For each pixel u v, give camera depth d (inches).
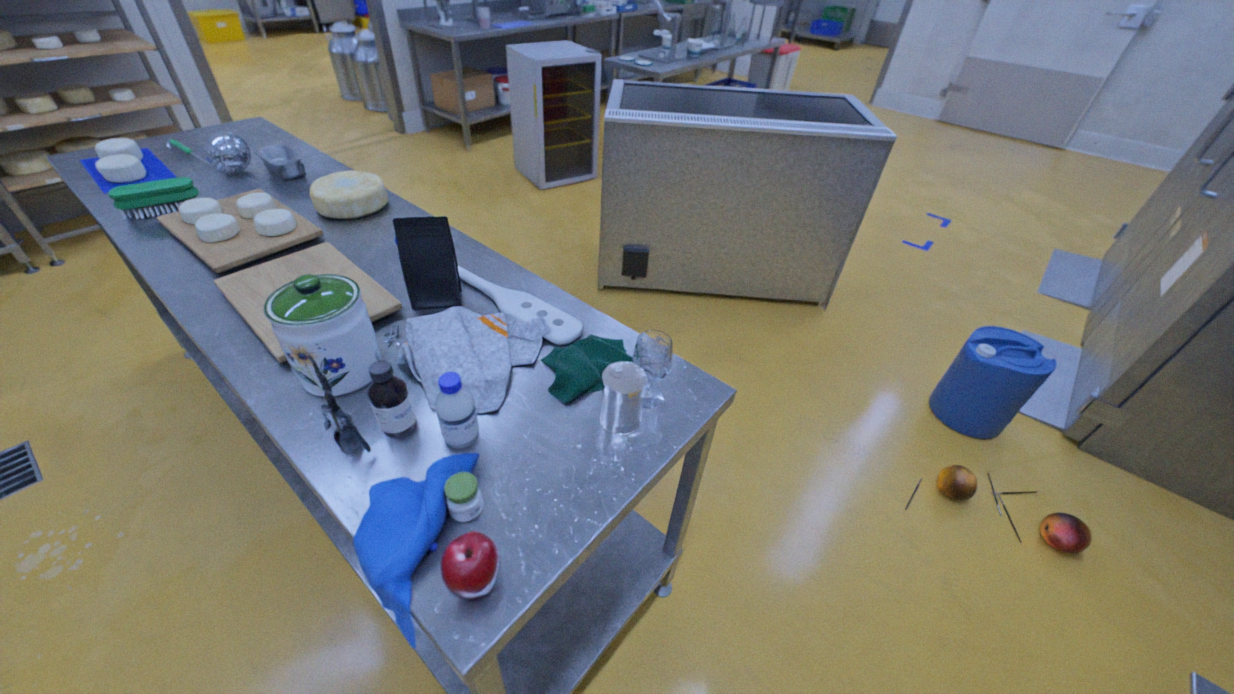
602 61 214.51
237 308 42.64
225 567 61.45
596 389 38.83
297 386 37.80
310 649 55.22
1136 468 77.35
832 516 70.18
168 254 50.36
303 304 33.40
